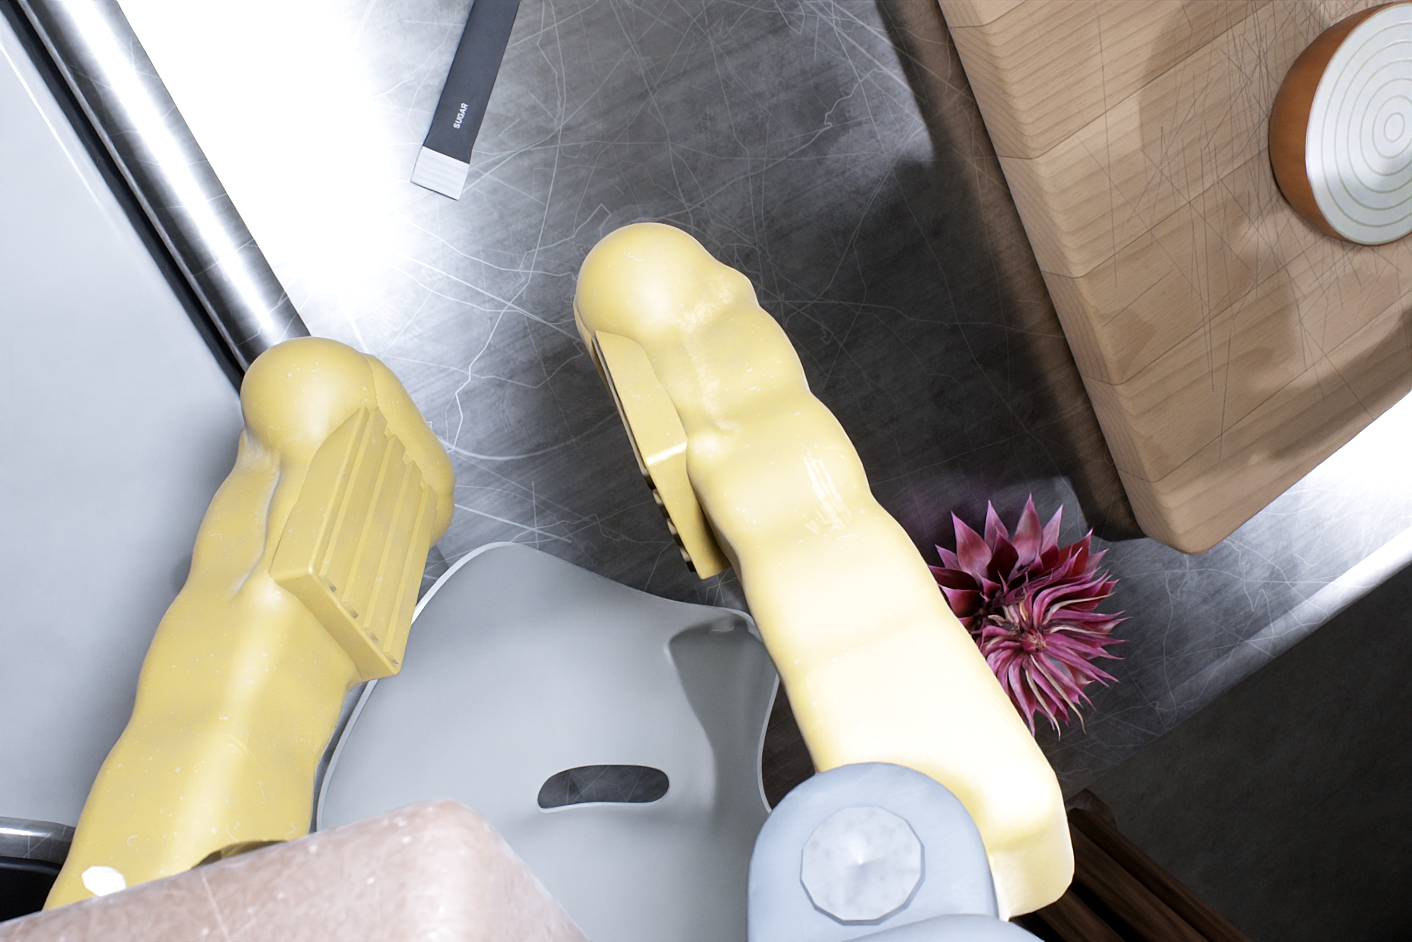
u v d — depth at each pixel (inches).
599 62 11.71
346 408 5.98
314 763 5.32
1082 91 13.03
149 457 11.17
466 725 13.00
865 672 4.04
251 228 10.94
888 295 13.77
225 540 5.68
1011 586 15.01
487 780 13.32
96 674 11.57
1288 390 15.64
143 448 11.13
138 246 10.65
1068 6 12.65
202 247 10.77
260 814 4.81
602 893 14.45
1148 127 13.52
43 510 10.95
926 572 4.36
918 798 3.56
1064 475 15.63
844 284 13.51
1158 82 13.39
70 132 10.19
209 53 10.39
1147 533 16.26
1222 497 15.76
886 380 14.12
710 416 5.27
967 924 2.87
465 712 12.91
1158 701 17.64
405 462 6.34
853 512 4.61
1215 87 13.72
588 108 11.80
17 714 11.39
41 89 9.99
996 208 13.99
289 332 11.30
